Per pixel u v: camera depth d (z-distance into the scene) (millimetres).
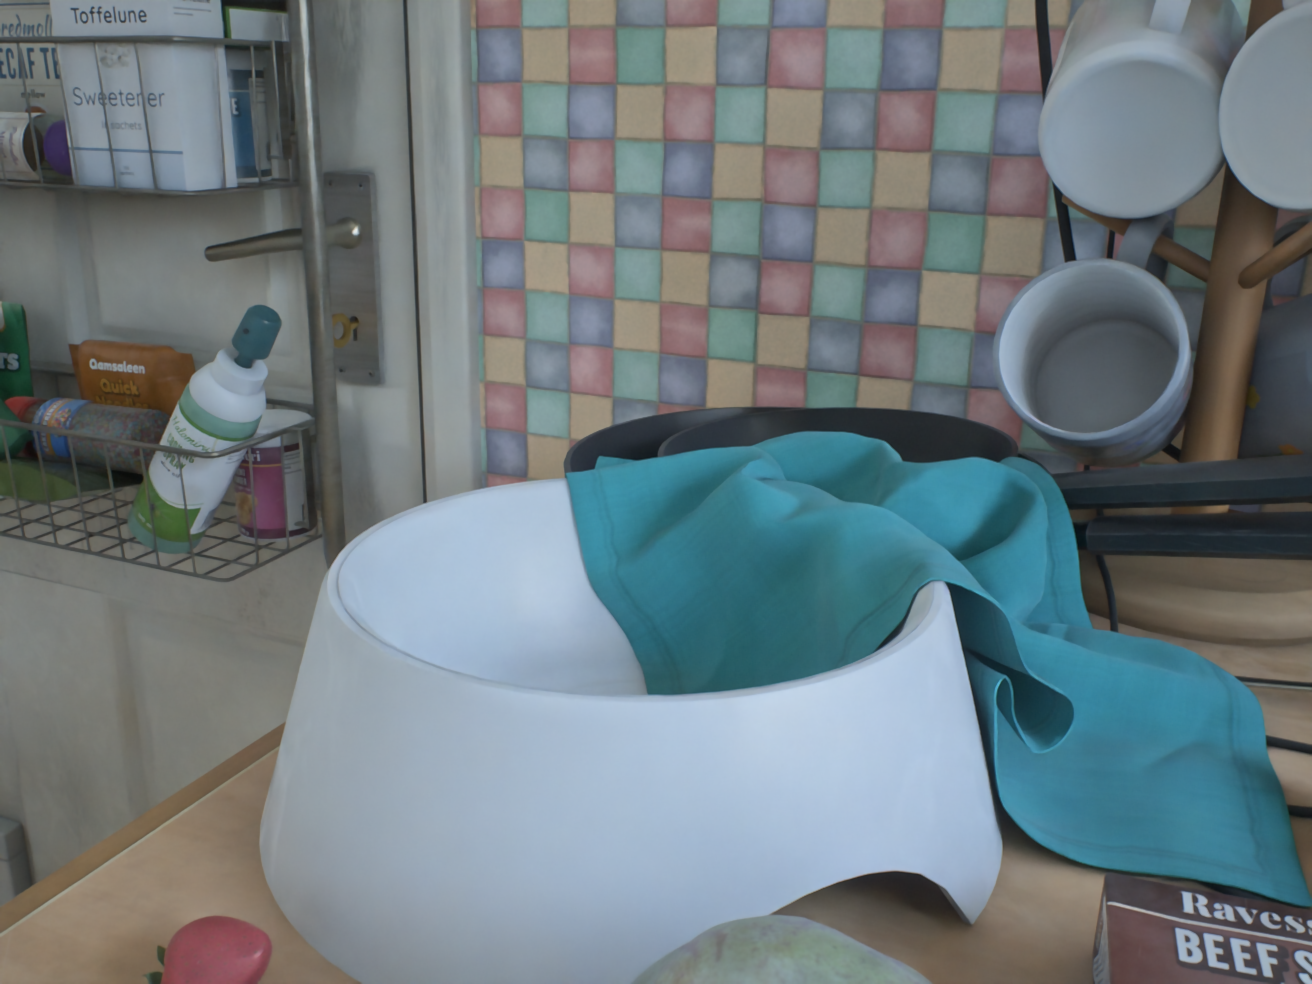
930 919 332
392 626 385
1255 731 429
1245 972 276
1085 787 397
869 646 369
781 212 729
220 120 742
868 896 342
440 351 837
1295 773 411
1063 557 506
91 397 937
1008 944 323
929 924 330
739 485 423
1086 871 355
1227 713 434
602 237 781
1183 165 507
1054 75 524
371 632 318
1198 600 514
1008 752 419
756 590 426
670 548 438
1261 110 466
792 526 410
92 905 330
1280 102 459
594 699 285
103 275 968
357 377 883
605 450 648
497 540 437
